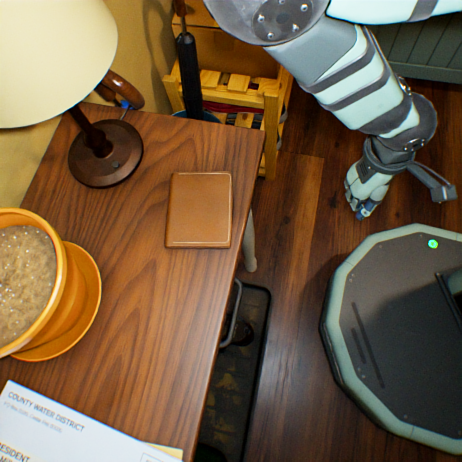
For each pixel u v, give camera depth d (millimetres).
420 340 988
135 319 533
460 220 1349
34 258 457
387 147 511
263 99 1058
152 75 1049
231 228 557
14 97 365
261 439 1136
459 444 894
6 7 312
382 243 1096
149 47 1001
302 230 1383
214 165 620
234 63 1048
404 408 931
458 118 1512
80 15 369
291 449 1120
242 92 1067
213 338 514
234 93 1075
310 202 1423
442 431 906
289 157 1506
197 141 641
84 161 624
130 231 586
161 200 603
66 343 509
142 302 541
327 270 1318
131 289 550
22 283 443
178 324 525
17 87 358
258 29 255
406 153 497
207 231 557
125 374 505
